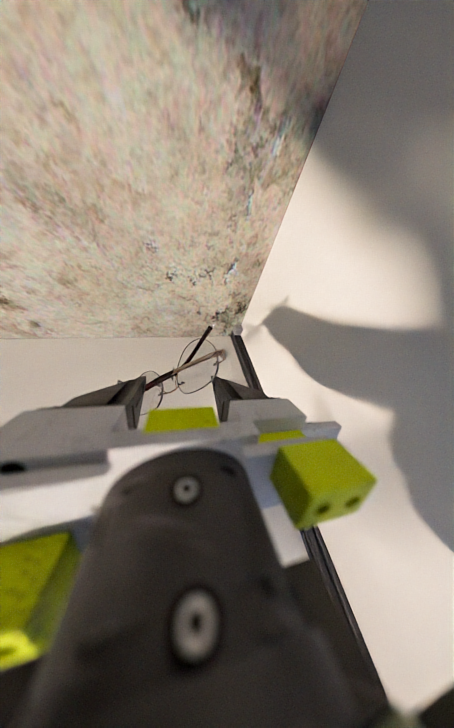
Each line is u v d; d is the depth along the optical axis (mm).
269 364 303
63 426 71
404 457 135
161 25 124
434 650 128
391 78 125
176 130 161
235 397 126
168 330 360
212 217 222
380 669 165
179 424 64
